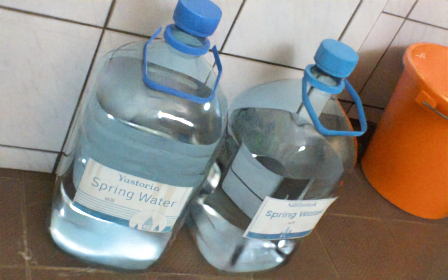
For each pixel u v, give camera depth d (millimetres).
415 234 1224
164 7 859
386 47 1363
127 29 866
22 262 849
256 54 941
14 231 883
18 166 966
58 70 881
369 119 1482
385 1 936
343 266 1078
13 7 810
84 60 880
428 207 1249
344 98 1425
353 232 1158
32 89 889
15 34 833
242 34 914
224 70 945
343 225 1163
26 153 955
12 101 894
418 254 1179
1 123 912
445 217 1307
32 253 867
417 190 1229
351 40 965
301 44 949
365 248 1136
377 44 1352
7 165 960
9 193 931
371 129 1471
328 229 1139
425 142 1178
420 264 1159
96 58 883
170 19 872
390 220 1231
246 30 911
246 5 886
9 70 863
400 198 1253
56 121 931
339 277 1056
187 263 955
